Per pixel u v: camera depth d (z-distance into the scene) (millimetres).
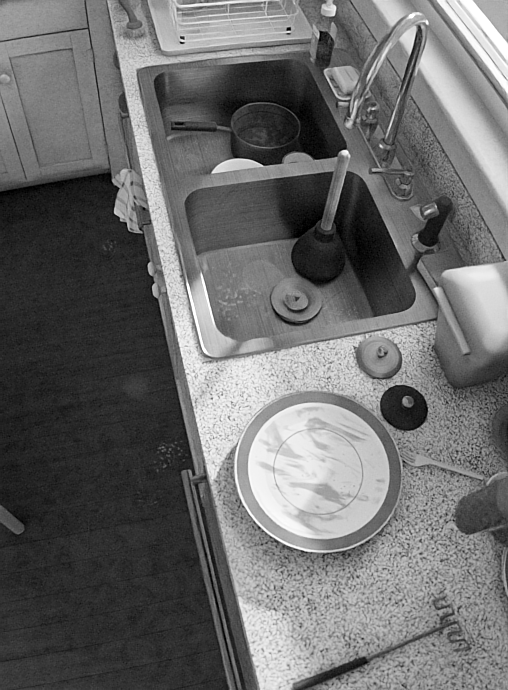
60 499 1828
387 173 1184
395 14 1244
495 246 1094
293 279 1366
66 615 1667
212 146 1569
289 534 879
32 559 1736
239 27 1513
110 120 2145
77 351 2071
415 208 1237
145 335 2115
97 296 2180
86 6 1732
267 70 1475
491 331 880
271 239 1421
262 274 1381
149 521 1814
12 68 1856
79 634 1644
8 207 2359
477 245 1153
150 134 1297
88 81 1973
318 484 930
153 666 1617
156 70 1408
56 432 1930
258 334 1306
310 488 926
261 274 1381
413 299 1144
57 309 2146
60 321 2124
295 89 1528
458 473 974
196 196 1243
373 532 884
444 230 1215
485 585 888
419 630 854
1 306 2140
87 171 2433
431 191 1269
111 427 1949
